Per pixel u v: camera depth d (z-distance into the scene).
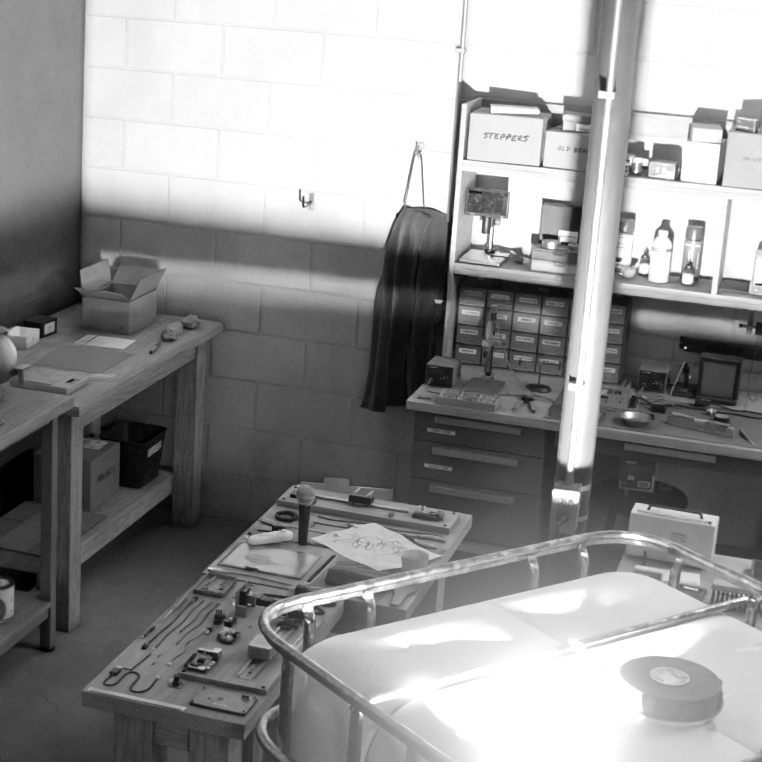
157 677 3.448
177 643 3.613
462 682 2.926
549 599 3.291
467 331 6.080
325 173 6.301
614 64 3.682
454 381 5.799
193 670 3.471
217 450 6.735
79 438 5.515
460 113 6.079
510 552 3.439
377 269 6.329
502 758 2.685
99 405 5.660
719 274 5.702
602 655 3.049
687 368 5.818
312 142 6.287
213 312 6.590
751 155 5.534
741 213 5.847
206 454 6.759
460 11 5.988
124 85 6.473
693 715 2.789
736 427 5.509
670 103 5.832
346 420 6.522
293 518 4.385
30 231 6.264
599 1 5.827
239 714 3.312
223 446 6.722
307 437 6.597
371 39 6.117
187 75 6.380
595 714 2.817
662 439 5.363
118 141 6.539
